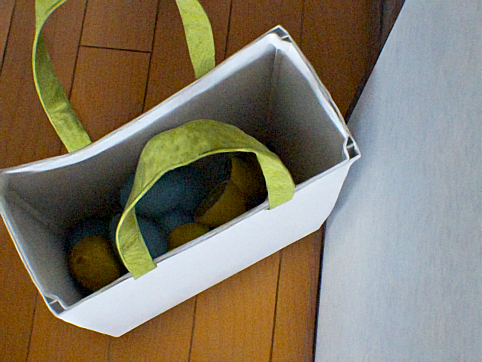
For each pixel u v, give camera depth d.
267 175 0.584
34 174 0.695
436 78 0.471
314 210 0.839
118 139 0.698
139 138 0.752
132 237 0.582
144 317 0.933
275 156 0.518
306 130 0.838
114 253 0.871
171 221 0.894
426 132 0.483
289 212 0.777
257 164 0.982
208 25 0.595
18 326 0.987
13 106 1.059
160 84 1.073
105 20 1.094
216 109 0.831
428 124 0.480
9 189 0.711
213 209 0.885
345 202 0.837
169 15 1.099
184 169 0.949
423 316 0.440
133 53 1.083
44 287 0.658
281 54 0.762
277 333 0.994
